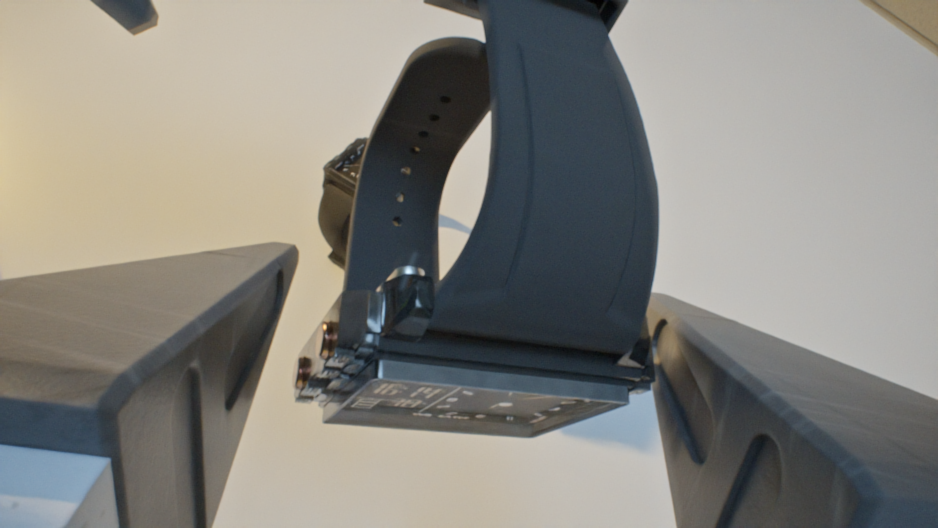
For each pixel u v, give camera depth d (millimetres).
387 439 330
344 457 324
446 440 331
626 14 533
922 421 64
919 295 394
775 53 515
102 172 416
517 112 75
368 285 137
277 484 315
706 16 537
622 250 76
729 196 430
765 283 393
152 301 66
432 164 145
